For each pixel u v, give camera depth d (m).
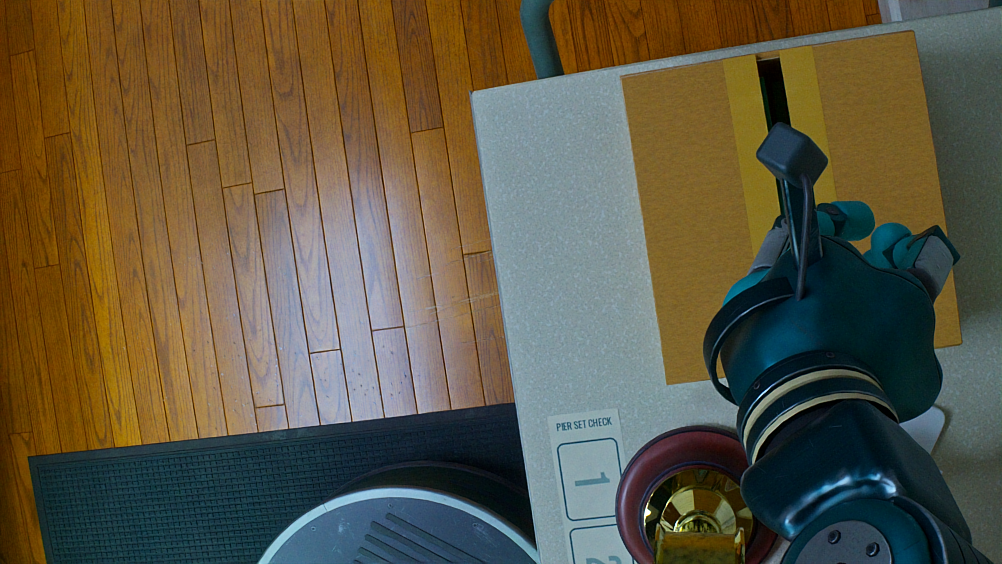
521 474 1.706
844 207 0.538
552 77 0.824
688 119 0.704
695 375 0.707
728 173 0.700
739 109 0.697
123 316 1.837
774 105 0.751
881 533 0.317
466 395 1.724
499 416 1.710
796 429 0.379
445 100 1.720
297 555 1.515
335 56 1.753
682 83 0.704
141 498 1.835
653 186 0.709
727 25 1.633
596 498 0.823
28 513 1.887
